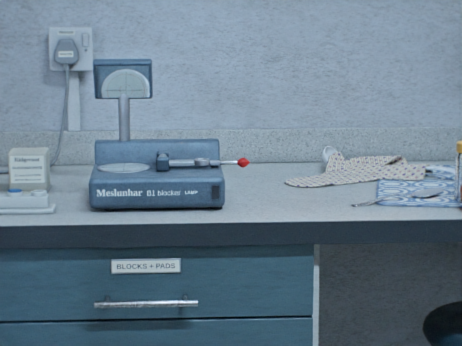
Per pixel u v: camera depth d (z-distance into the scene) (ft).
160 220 6.749
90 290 6.808
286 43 8.394
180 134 8.428
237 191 7.529
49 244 6.662
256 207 7.072
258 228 6.702
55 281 6.786
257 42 8.382
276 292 6.866
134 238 6.679
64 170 8.247
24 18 8.266
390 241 6.757
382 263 8.773
